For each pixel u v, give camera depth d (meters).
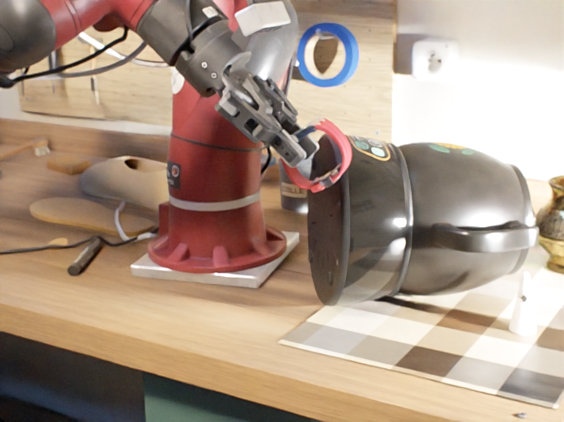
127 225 1.535
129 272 1.354
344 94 1.666
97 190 1.720
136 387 2.210
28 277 1.348
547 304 1.190
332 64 1.661
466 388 0.992
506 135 1.548
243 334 1.139
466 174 1.133
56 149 2.085
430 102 1.603
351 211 1.082
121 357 1.166
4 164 1.993
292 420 1.115
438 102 1.595
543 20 1.462
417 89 1.608
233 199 1.301
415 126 1.631
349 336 1.119
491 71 1.530
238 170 1.288
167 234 1.372
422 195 1.115
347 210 1.082
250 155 1.293
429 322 1.150
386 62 1.605
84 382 2.305
